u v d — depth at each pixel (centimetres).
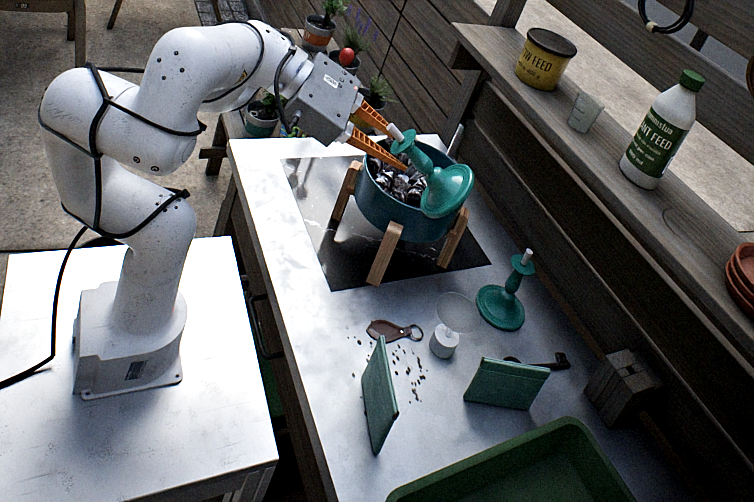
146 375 84.8
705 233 98.5
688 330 105.2
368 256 122.0
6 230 197.3
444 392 101.3
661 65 114.5
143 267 78.9
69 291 94.5
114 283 90.0
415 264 124.2
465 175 97.7
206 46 66.6
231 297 102.7
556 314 124.7
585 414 106.2
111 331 83.5
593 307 122.4
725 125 103.1
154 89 64.5
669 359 125.1
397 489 80.1
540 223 136.7
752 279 85.7
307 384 94.9
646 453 103.4
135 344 83.1
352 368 99.7
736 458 96.5
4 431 75.9
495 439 96.9
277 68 85.0
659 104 101.9
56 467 74.4
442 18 205.2
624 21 122.6
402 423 94.3
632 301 115.0
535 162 139.7
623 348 115.7
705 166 400.5
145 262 78.6
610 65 509.0
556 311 125.5
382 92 188.9
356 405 94.5
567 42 129.3
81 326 82.9
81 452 76.6
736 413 97.2
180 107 64.9
